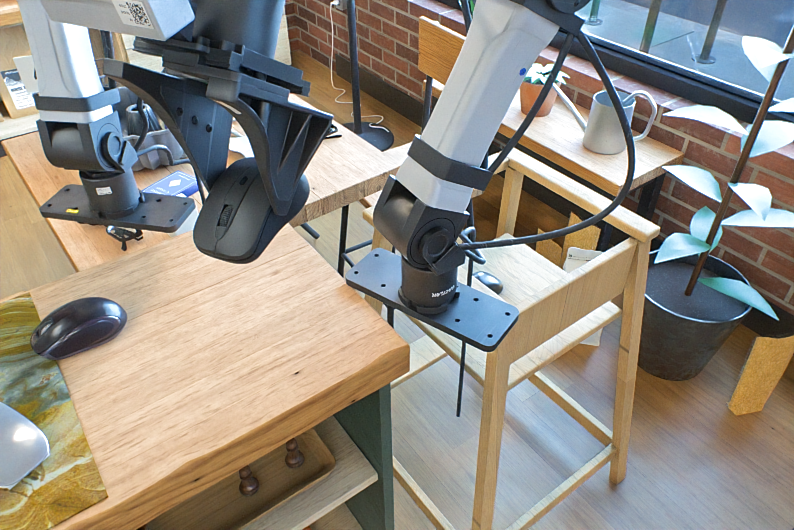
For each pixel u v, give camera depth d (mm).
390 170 1237
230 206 447
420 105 2873
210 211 453
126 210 824
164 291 727
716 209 1846
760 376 1576
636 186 1785
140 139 826
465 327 660
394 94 3019
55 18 343
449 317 672
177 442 567
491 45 536
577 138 1938
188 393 610
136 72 393
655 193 1938
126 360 645
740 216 1508
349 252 2001
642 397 1705
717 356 1816
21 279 2121
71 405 599
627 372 1261
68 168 795
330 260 2179
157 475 542
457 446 1591
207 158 460
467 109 554
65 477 540
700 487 1498
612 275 1070
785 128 1448
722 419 1647
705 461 1552
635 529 1420
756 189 1365
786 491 1490
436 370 1786
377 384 657
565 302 1011
